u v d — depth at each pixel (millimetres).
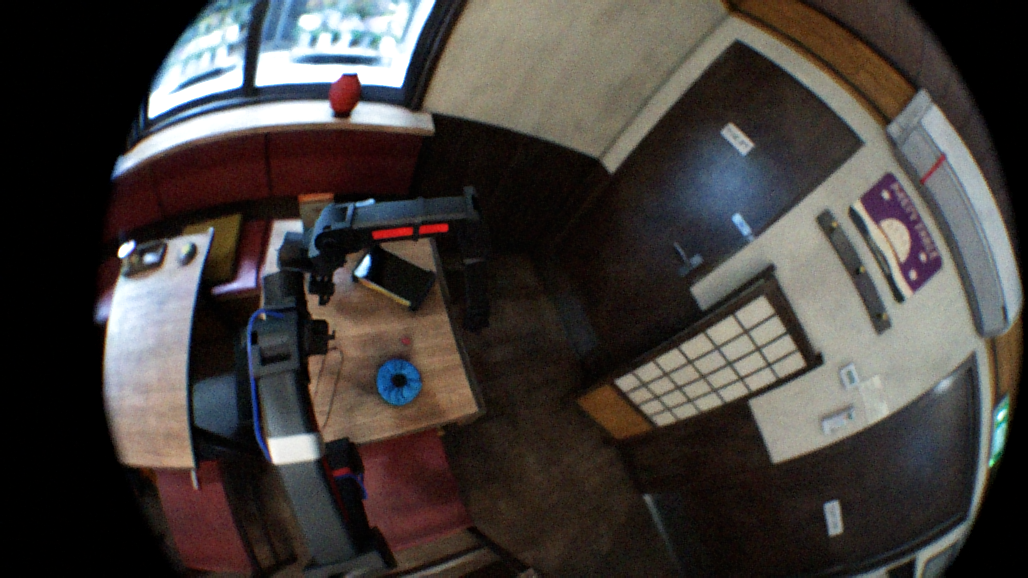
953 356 288
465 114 987
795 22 500
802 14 445
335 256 352
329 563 124
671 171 1234
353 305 627
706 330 976
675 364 1123
